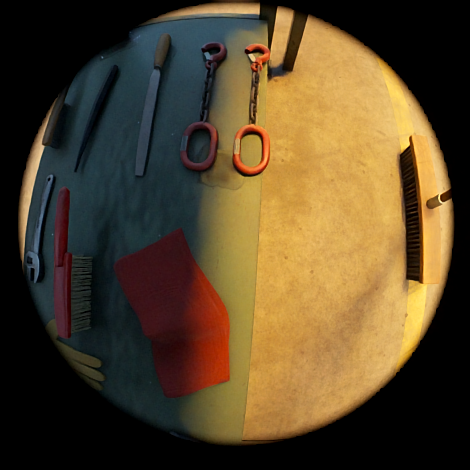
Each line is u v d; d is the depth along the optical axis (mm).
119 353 342
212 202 382
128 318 352
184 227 376
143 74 429
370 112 631
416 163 505
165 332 305
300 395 506
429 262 456
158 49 408
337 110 631
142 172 387
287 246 568
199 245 371
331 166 601
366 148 611
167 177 390
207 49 427
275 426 490
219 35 446
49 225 378
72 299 330
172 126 407
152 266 359
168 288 346
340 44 682
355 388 504
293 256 563
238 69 427
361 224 575
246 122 406
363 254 562
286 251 566
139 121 410
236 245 370
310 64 661
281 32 688
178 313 323
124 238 374
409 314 532
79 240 373
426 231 471
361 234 571
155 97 405
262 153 386
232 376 336
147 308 324
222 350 340
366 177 596
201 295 352
